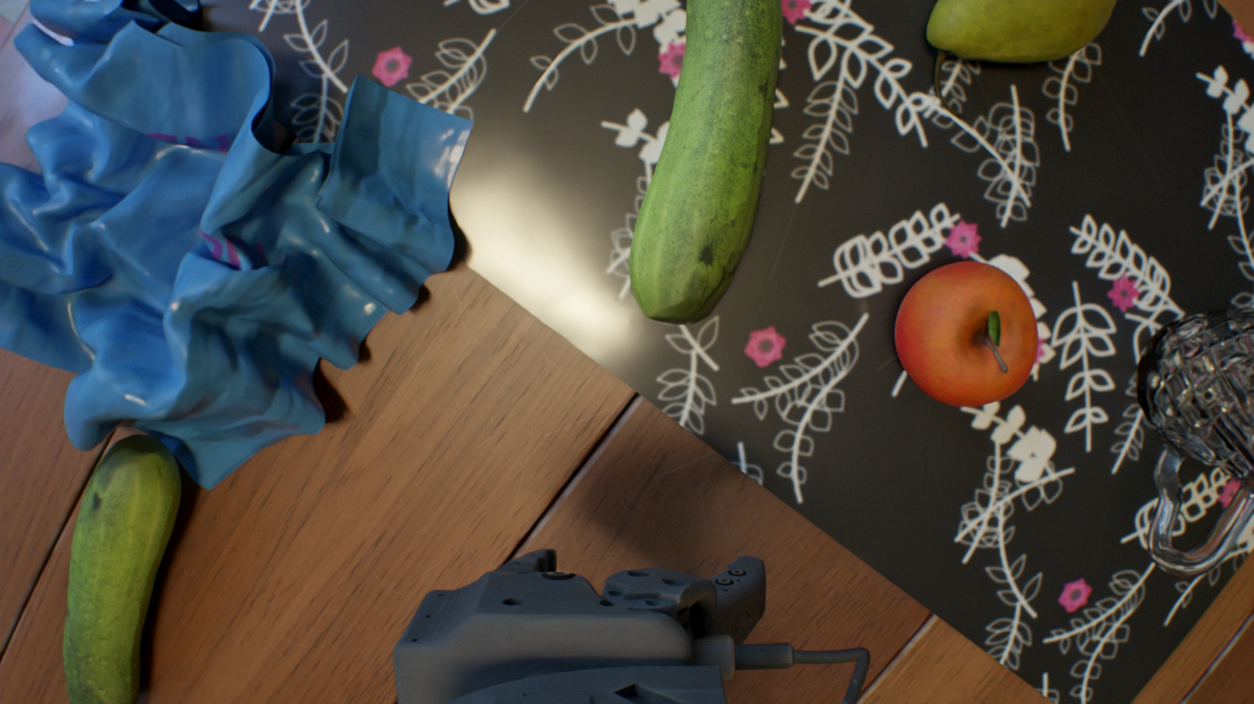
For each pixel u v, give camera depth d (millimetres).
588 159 355
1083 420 372
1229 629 390
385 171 334
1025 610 385
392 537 380
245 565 382
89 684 351
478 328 367
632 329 365
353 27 346
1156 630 388
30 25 298
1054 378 369
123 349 315
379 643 387
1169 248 360
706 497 377
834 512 377
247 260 310
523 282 362
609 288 363
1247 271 362
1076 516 378
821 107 352
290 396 330
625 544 380
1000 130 353
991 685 392
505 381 370
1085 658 389
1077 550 381
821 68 349
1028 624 386
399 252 357
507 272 361
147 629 387
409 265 359
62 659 390
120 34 288
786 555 381
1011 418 371
